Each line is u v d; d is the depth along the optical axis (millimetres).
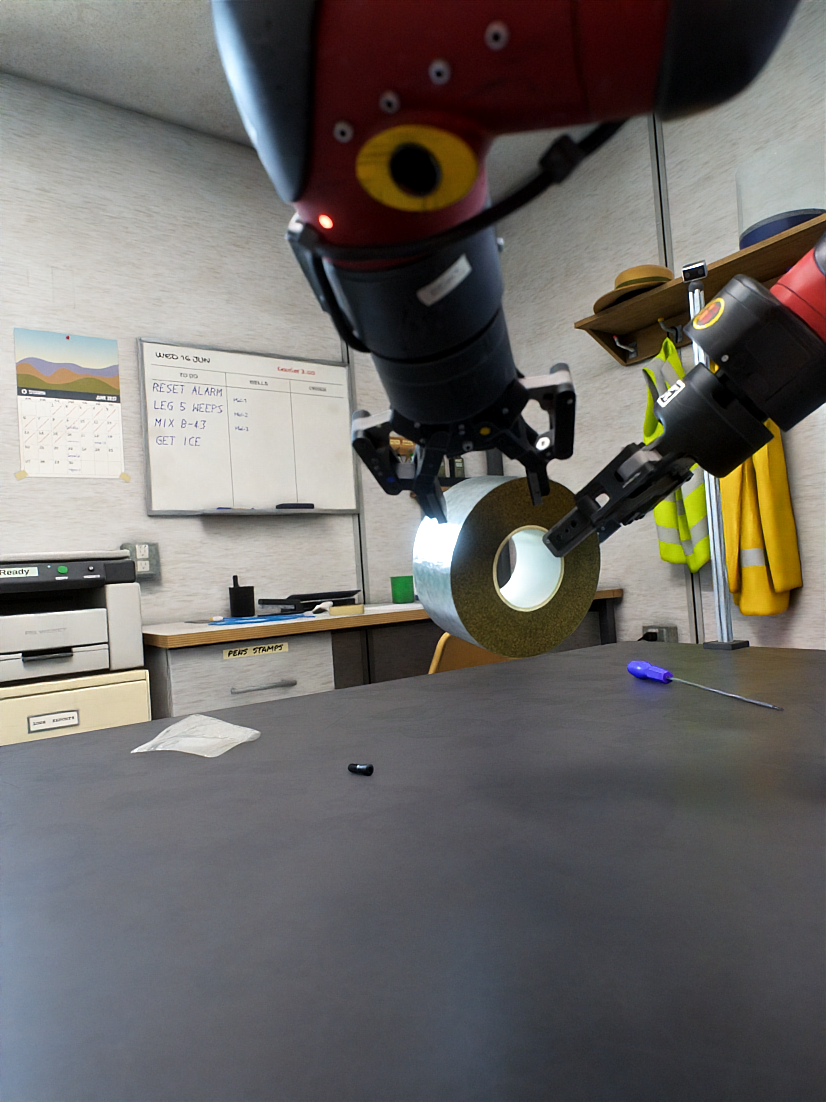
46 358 2076
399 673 2700
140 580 2186
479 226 274
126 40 1977
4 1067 277
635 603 2477
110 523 2148
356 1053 271
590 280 2586
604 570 2584
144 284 2254
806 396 464
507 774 624
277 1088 255
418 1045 273
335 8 223
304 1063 268
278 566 2449
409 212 282
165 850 498
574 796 552
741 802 514
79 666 1588
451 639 1961
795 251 1848
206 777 683
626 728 763
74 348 2121
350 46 229
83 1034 295
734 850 432
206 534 2313
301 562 2499
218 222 2409
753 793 531
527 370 2868
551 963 323
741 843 442
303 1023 292
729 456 493
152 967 344
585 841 462
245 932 372
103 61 2049
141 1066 272
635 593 2476
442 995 305
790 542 1985
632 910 367
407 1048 272
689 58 207
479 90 231
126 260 2227
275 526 2452
